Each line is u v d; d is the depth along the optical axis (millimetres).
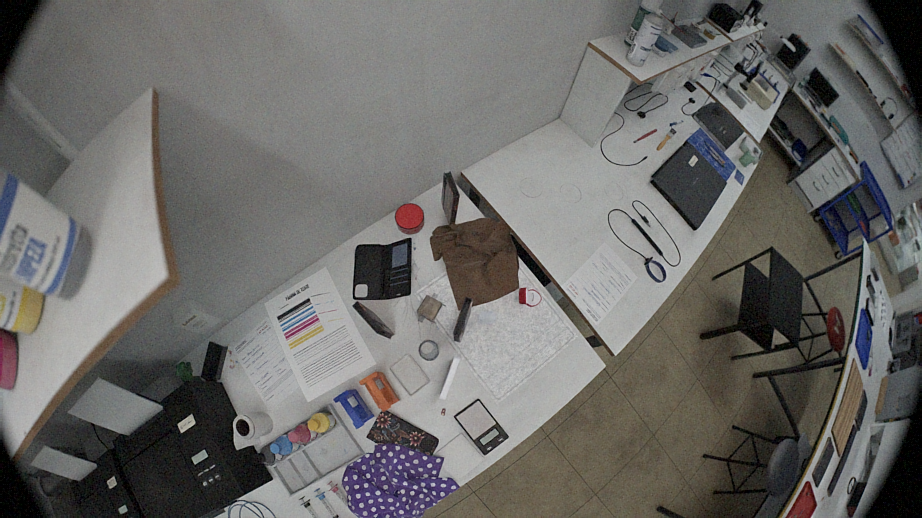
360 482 613
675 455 1301
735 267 1488
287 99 414
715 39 909
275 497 598
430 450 673
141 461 460
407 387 727
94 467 418
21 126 111
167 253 170
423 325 787
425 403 718
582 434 1369
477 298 814
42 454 255
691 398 1420
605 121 896
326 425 629
